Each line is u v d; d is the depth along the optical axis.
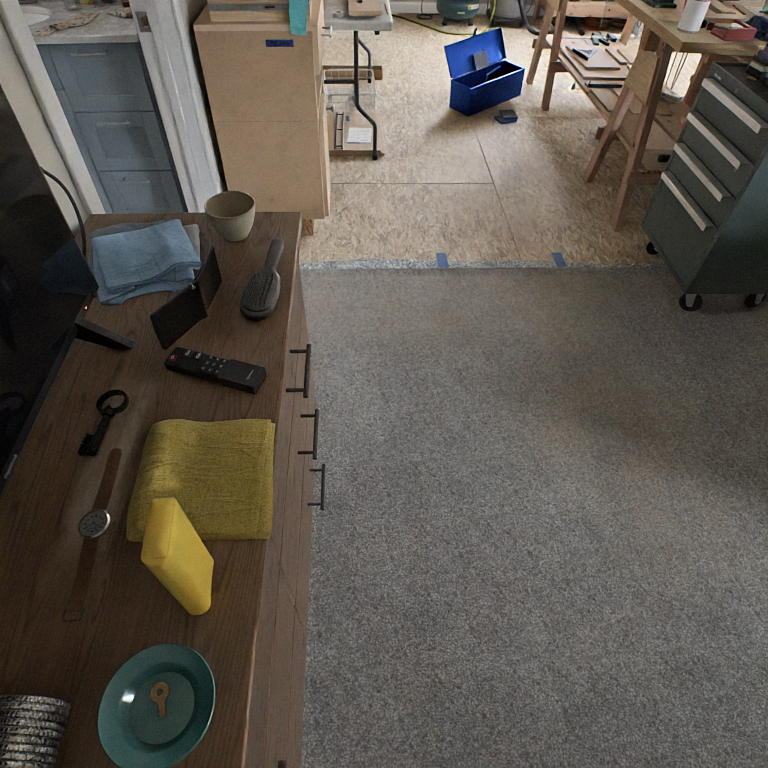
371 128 3.150
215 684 0.540
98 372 0.816
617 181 2.880
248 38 1.823
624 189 2.442
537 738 1.192
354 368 1.930
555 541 1.509
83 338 0.825
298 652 1.062
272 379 0.814
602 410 1.826
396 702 1.236
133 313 0.905
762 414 1.828
